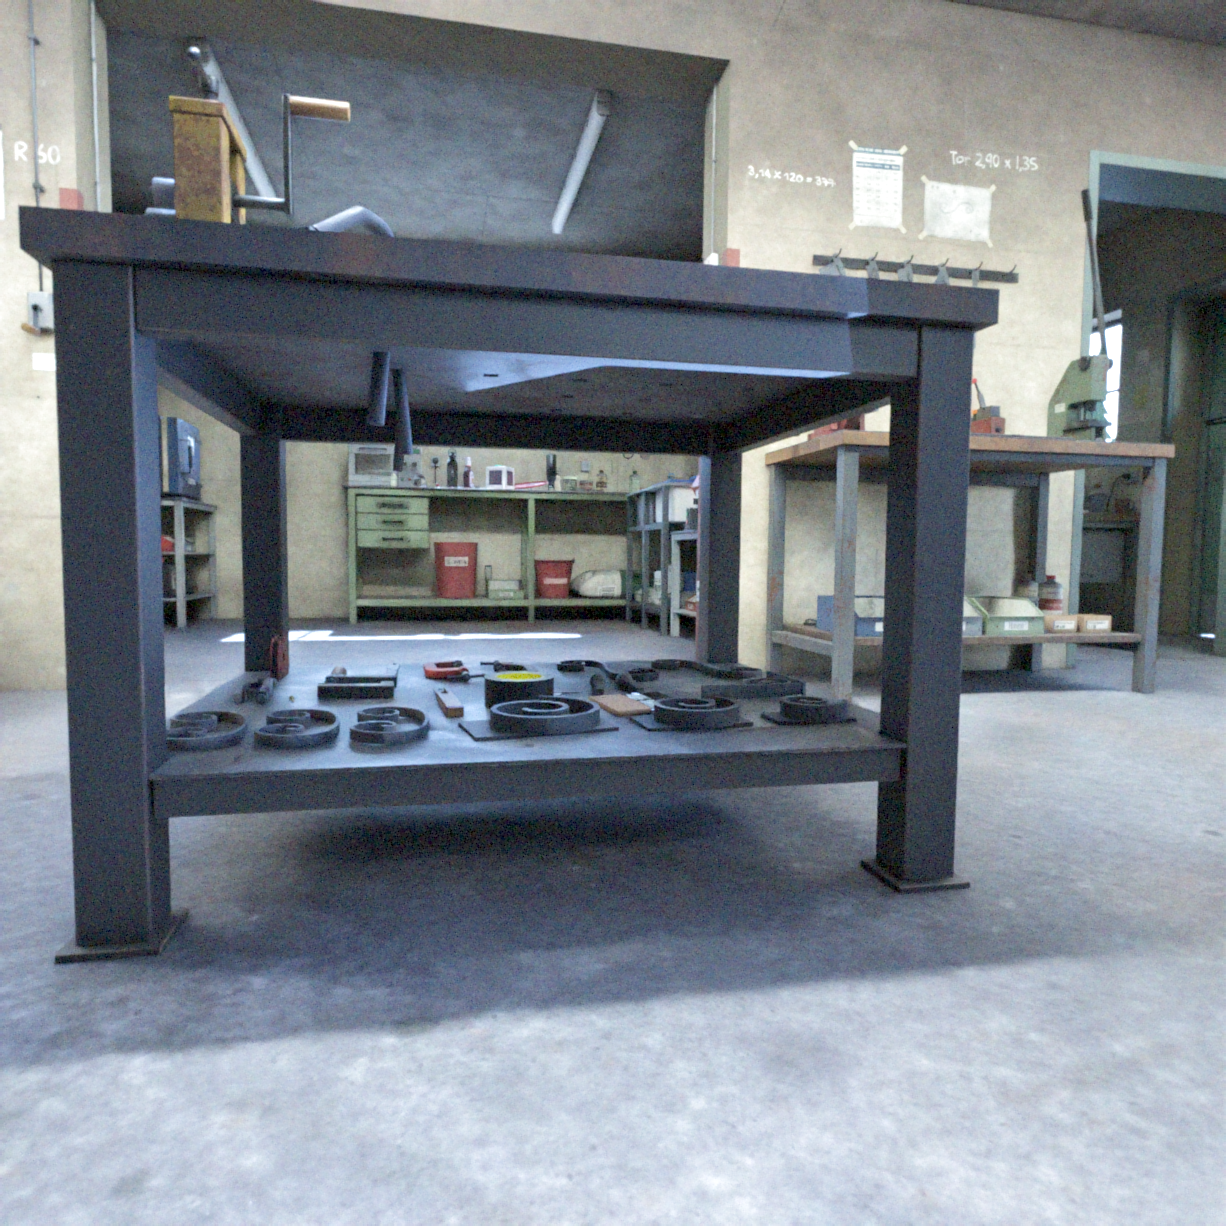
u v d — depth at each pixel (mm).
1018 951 990
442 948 983
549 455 5807
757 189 3166
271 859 1264
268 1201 597
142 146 4507
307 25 2933
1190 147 3546
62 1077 736
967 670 3492
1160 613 5221
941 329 1126
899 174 3280
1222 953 990
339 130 4318
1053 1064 769
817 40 3175
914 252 3317
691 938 1015
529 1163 637
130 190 5059
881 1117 693
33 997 867
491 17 2925
